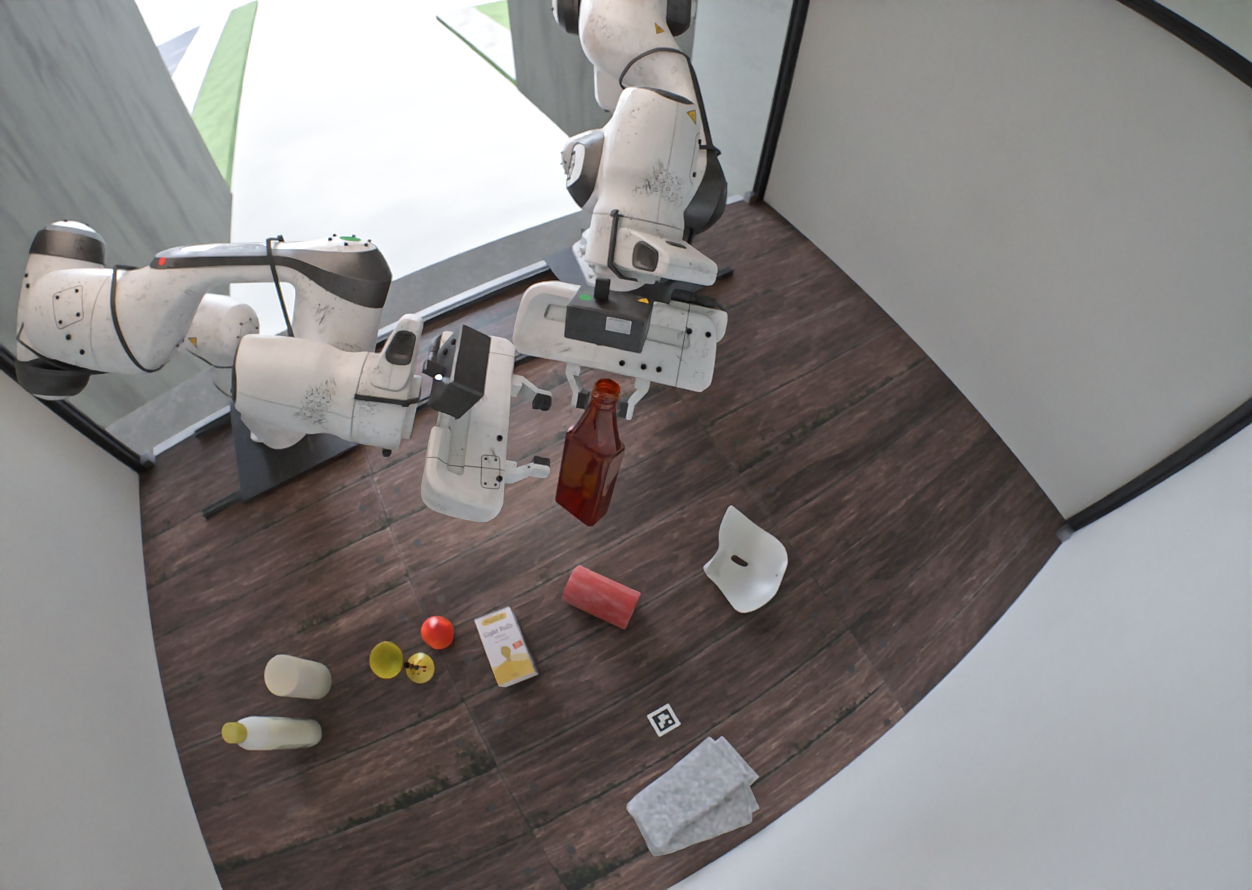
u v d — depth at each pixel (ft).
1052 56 1.855
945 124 2.724
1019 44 1.984
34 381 1.229
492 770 2.365
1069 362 2.653
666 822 2.135
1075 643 1.667
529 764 2.390
